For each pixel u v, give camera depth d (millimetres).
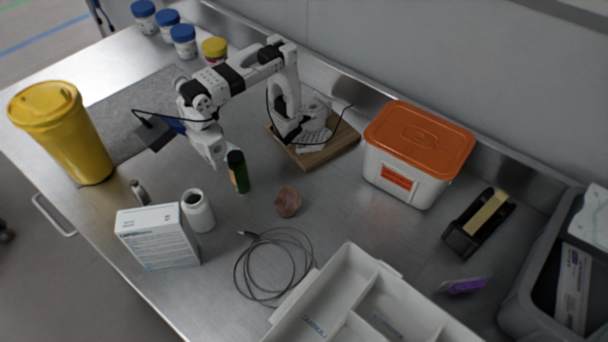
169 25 955
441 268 631
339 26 801
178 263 606
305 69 880
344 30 799
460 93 714
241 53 561
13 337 1387
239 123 832
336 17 790
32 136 598
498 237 669
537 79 606
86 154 661
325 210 698
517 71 619
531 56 590
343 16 777
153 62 961
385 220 687
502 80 645
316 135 769
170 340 1388
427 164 608
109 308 1456
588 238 539
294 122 685
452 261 639
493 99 678
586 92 572
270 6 898
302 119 726
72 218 680
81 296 1482
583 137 617
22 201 1747
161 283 609
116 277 1531
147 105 860
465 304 595
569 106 601
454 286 574
